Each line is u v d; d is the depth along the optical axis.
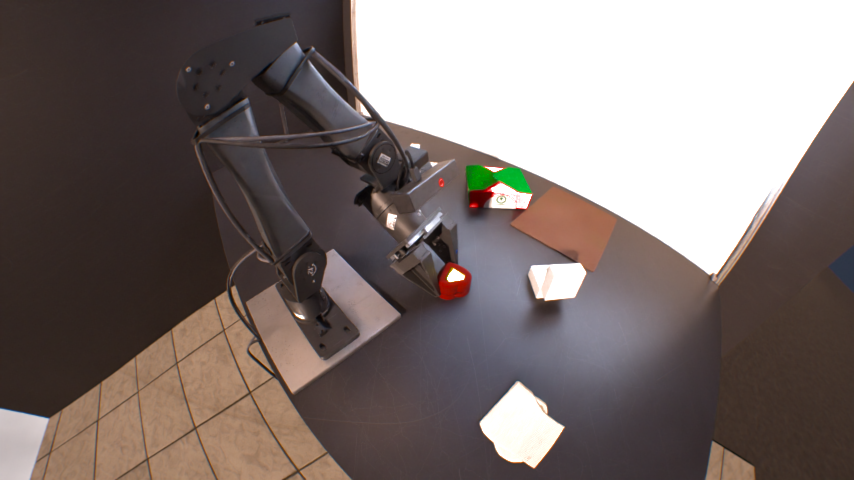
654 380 0.296
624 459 0.207
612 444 0.233
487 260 0.525
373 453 0.255
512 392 0.309
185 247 1.035
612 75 0.481
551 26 0.514
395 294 0.459
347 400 0.311
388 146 0.349
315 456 0.747
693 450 0.168
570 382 0.326
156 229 0.841
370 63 1.090
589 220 0.631
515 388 0.312
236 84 0.157
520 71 0.666
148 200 0.752
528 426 0.279
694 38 0.249
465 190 0.723
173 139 0.760
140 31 0.347
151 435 0.503
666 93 0.392
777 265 0.275
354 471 0.232
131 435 0.441
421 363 0.363
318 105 0.244
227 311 1.245
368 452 0.256
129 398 0.581
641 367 0.321
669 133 0.438
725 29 0.178
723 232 0.395
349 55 1.233
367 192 0.408
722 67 0.231
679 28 0.264
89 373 0.476
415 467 0.244
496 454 0.255
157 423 0.569
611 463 0.209
